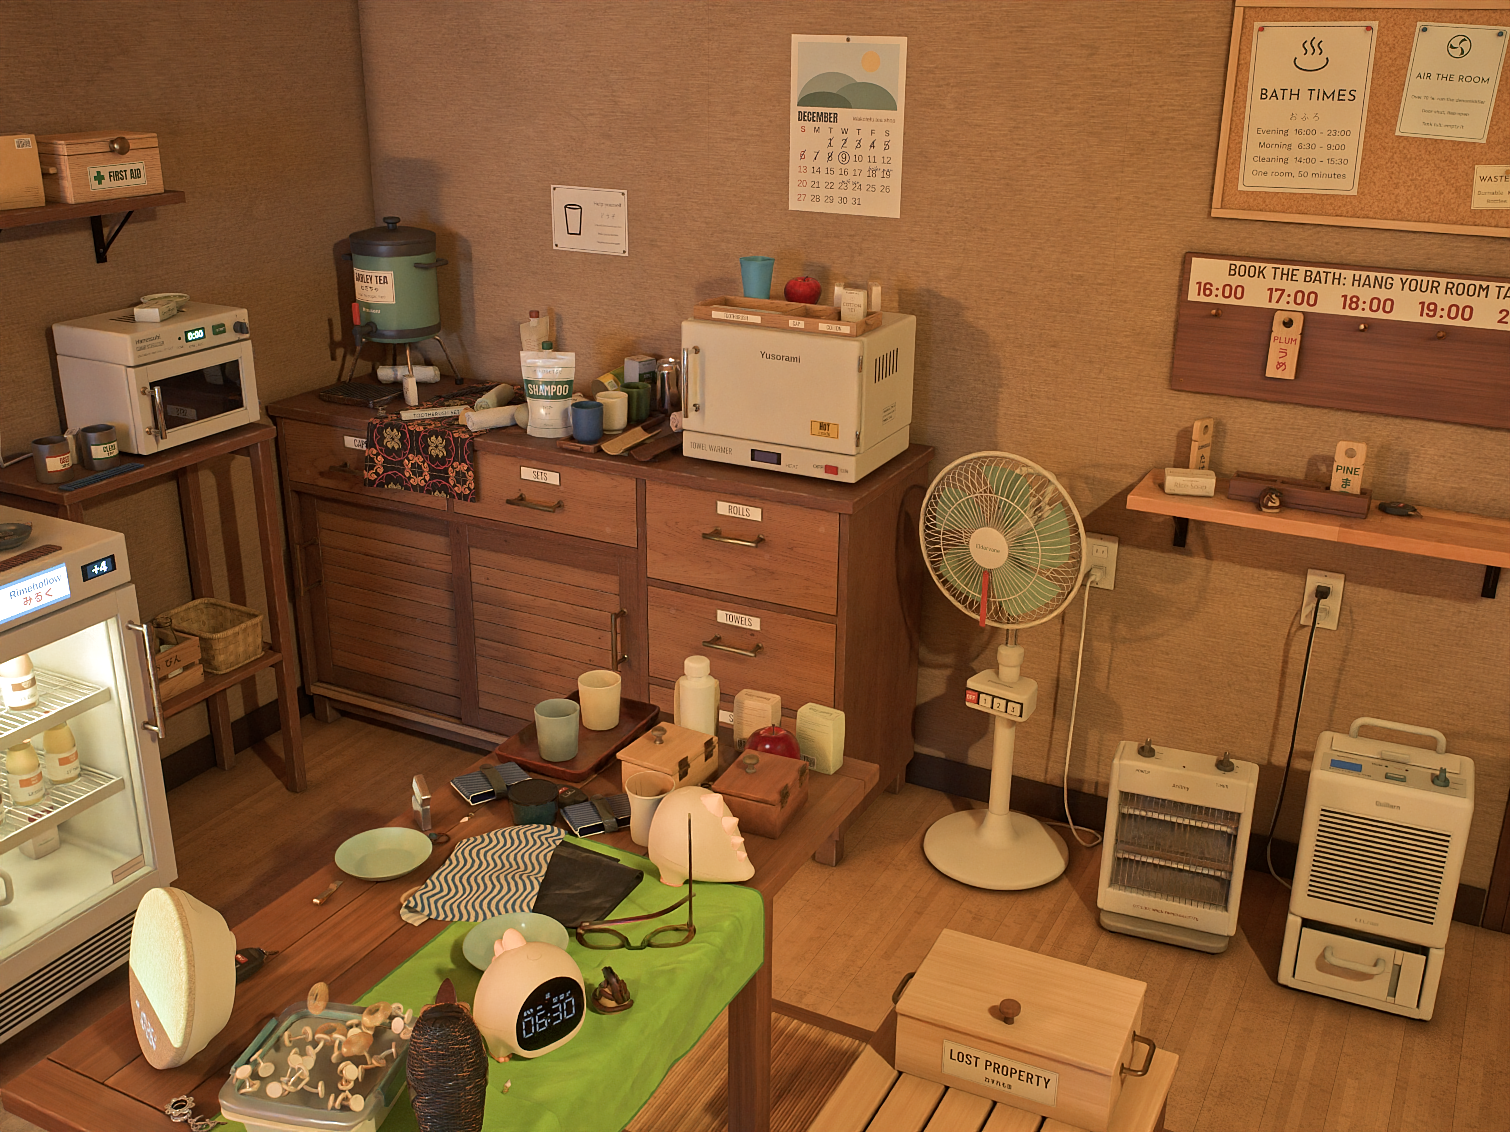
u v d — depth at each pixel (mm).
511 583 3392
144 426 2934
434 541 3489
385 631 3657
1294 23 2673
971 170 3039
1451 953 2947
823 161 3181
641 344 3538
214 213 3332
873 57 3060
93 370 2940
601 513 3198
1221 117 2788
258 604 3659
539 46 3416
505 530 3339
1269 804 3166
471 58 3510
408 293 3543
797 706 3117
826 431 2944
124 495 3244
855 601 3024
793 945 2951
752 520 3024
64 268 3016
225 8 3262
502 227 3619
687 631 3189
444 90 3573
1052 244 3010
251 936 1730
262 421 3568
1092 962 2908
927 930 3003
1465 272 2679
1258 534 2999
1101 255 2971
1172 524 3075
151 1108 1462
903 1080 1952
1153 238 2914
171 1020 1460
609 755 2123
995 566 2903
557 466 3213
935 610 3394
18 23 2836
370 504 3506
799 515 2970
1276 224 2802
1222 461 2987
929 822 3397
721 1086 2569
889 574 3173
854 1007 2772
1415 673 2940
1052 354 3081
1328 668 3017
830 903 3089
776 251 3299
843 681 3045
